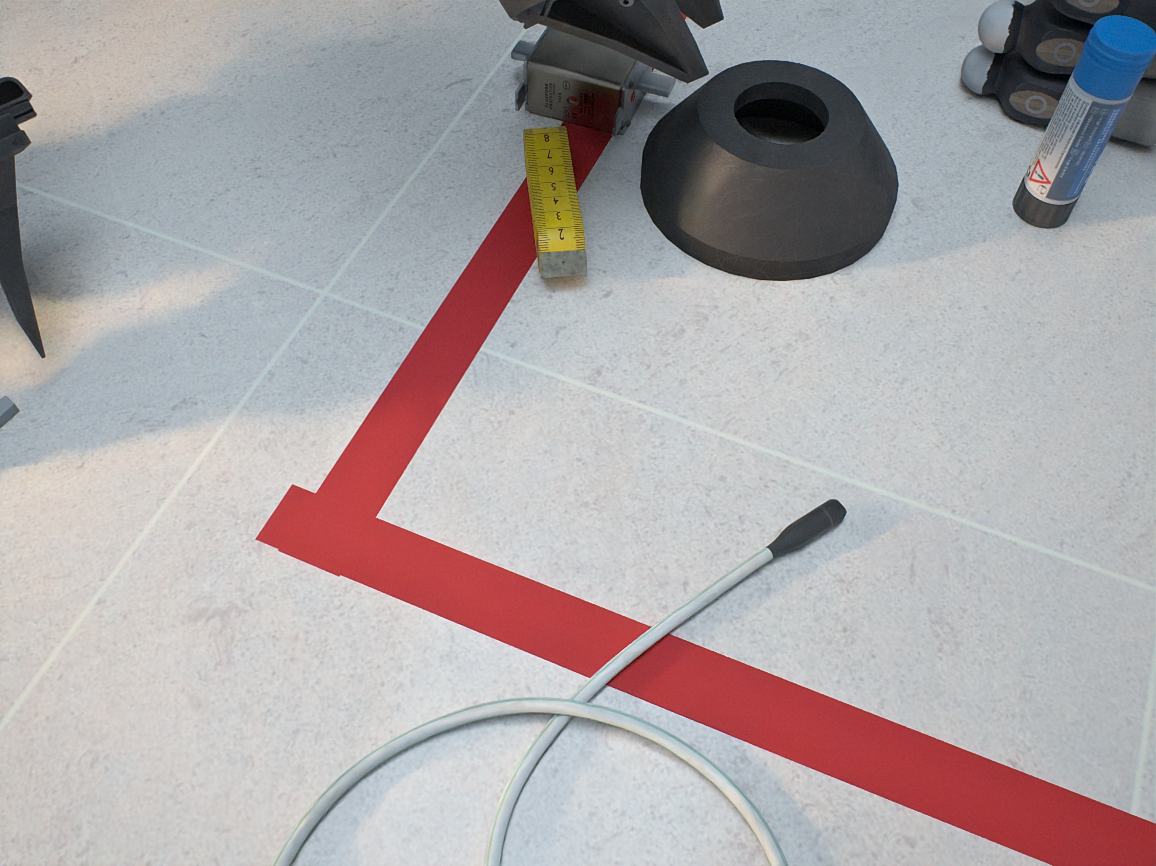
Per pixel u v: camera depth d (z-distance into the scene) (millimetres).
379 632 366
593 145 505
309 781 337
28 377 425
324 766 339
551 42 502
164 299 449
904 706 353
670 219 461
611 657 361
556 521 391
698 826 330
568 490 398
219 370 428
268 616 368
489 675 357
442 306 448
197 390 422
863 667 360
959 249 470
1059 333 444
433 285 455
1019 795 336
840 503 388
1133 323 448
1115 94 417
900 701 354
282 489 397
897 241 472
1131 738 347
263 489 397
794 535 380
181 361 430
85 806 331
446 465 404
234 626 366
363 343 436
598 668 359
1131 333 444
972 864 324
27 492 395
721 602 373
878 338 441
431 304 449
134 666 357
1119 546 387
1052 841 328
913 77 538
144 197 483
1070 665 361
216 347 435
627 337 440
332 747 343
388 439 410
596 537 387
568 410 419
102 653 360
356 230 472
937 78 537
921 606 373
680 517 392
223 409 417
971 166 501
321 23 557
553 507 394
